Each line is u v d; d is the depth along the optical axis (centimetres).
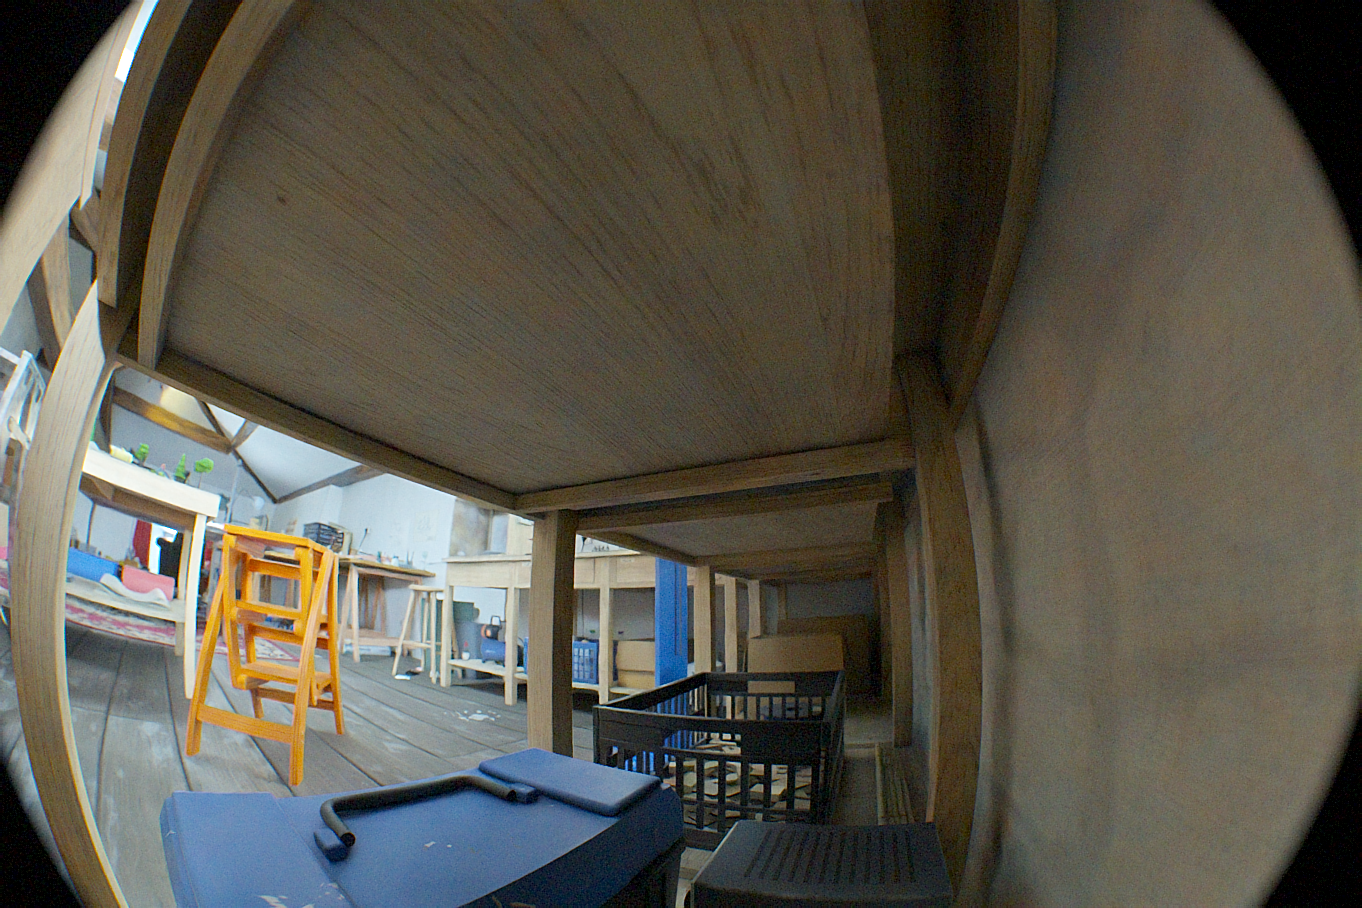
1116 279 11.6
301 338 19.8
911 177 22.3
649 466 43.9
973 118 15.3
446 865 16.4
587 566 201.6
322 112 7.9
